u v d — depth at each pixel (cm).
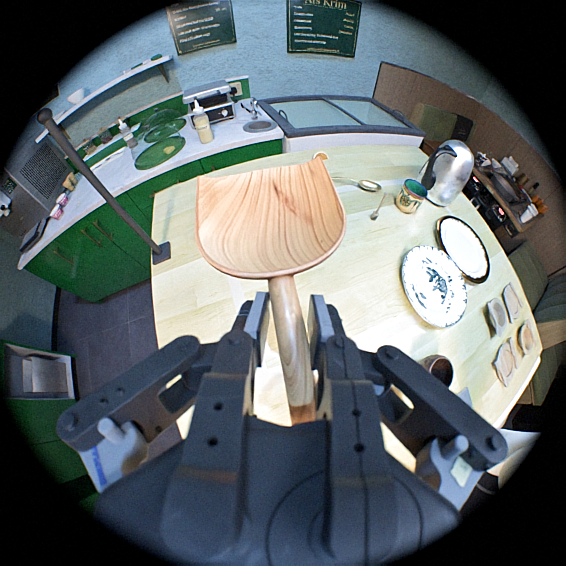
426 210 55.1
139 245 98.8
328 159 64.7
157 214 57.1
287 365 8.8
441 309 41.3
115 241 86.9
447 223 50.5
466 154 35.5
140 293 137.7
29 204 44.9
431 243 49.9
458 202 57.8
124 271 111.9
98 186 24.4
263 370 39.0
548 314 54.7
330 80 89.4
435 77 77.7
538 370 56.9
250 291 45.7
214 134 70.8
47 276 74.9
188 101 60.1
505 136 85.3
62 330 124.7
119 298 136.6
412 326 41.0
